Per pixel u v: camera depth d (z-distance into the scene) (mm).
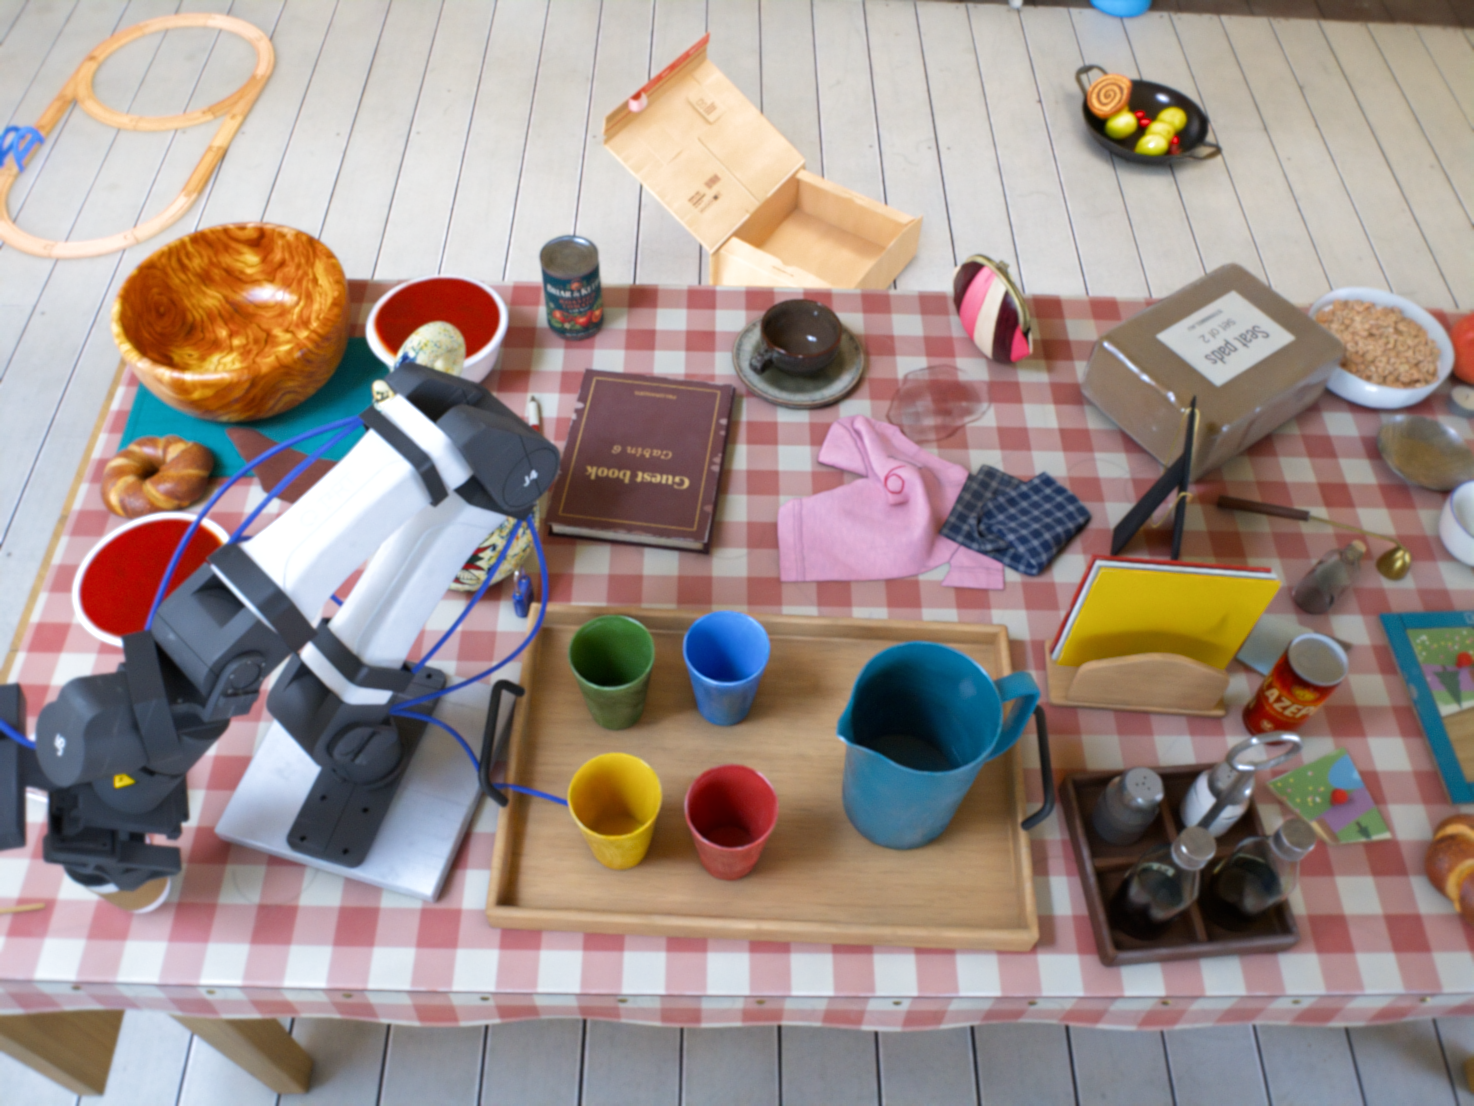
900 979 1043
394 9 3168
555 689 1185
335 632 988
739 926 1031
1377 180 2893
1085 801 1134
